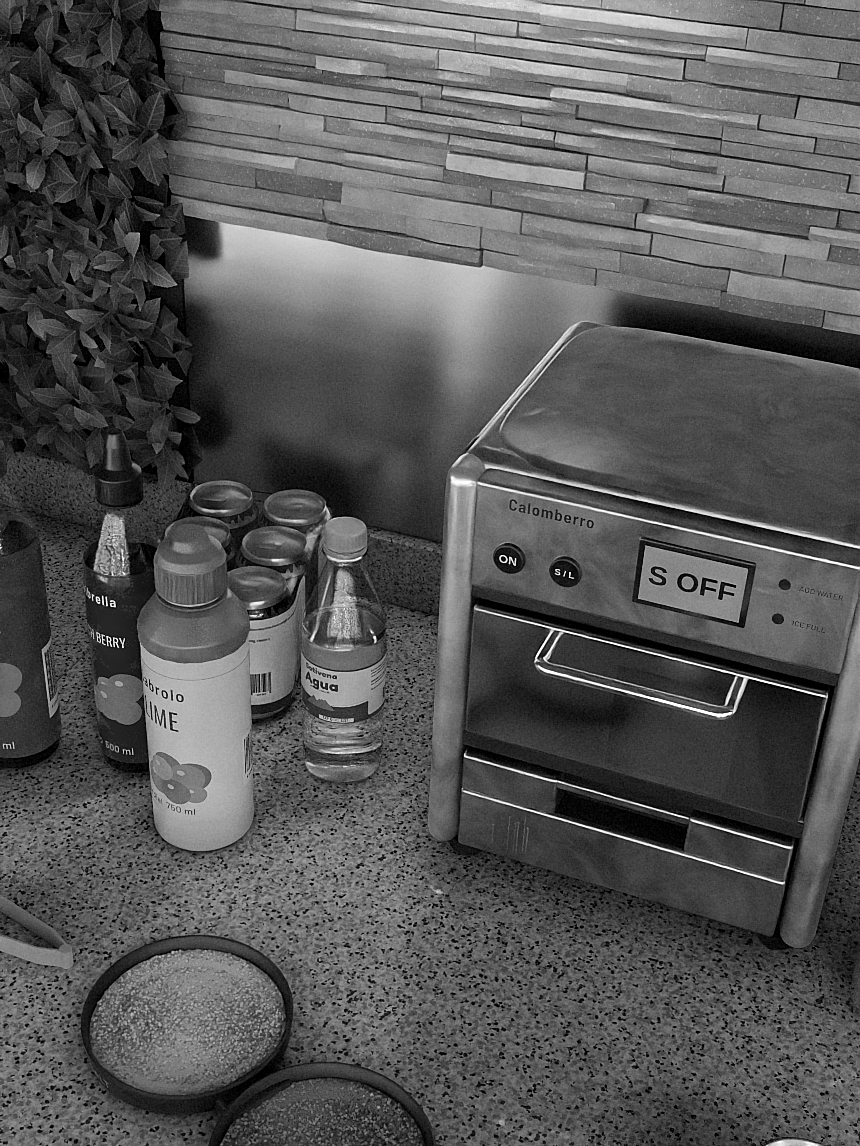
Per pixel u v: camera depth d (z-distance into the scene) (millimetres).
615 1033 949
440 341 1225
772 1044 947
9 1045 922
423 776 1159
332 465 1328
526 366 1206
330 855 1079
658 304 1138
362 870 1067
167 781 1043
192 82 1180
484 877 1066
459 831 1050
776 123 1022
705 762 939
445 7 1069
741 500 870
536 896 1051
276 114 1162
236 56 1153
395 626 1335
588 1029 951
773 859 956
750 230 1069
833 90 998
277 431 1332
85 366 1371
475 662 969
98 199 1231
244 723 1037
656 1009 968
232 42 1145
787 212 1048
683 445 919
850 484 887
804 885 958
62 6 1142
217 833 1066
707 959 1007
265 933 1011
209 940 978
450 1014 957
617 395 977
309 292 1249
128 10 1146
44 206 1239
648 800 1003
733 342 1130
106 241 1256
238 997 946
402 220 1170
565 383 995
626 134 1065
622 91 1053
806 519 858
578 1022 956
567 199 1102
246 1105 874
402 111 1124
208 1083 891
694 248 1087
